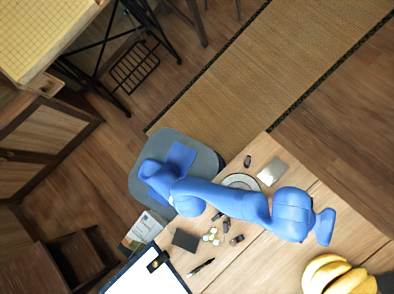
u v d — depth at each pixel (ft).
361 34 5.140
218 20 5.815
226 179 2.609
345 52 5.149
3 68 3.466
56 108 4.744
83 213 5.837
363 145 4.864
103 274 5.108
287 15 5.490
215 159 4.376
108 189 5.797
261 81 5.407
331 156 4.944
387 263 2.529
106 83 6.187
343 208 2.651
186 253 2.906
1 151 4.682
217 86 5.593
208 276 2.825
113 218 5.675
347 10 5.257
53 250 5.040
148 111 5.867
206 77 5.674
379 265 2.537
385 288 2.474
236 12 5.751
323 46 5.250
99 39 5.502
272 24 5.530
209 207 2.923
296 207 1.518
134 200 5.634
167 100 5.807
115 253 5.553
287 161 2.820
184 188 2.164
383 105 4.897
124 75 6.119
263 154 2.882
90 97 6.223
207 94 5.615
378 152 4.802
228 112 5.460
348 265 2.455
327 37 5.259
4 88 4.114
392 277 2.474
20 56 3.448
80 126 5.582
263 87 5.381
